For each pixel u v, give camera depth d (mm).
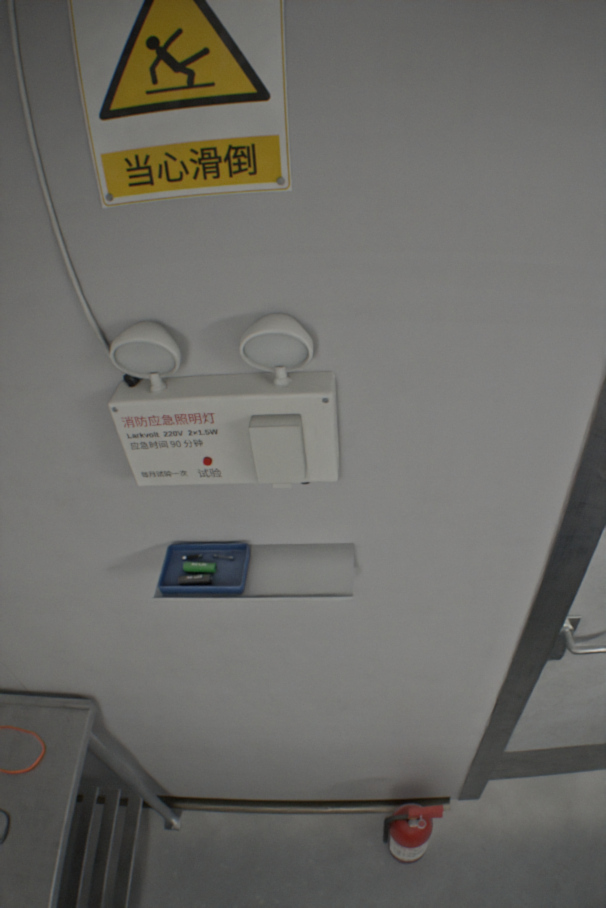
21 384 634
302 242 543
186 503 809
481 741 1514
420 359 657
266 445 643
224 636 1073
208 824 1825
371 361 656
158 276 555
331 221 529
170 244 530
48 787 1081
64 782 1093
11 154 430
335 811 1886
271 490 800
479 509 849
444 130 465
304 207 516
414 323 622
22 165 441
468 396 699
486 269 575
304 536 874
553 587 994
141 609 999
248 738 1446
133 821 1539
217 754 1534
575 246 555
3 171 441
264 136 457
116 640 1075
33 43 354
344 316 611
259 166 478
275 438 636
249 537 870
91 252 524
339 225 533
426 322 621
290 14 377
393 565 935
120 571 916
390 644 1116
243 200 505
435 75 426
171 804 1857
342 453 758
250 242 539
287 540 879
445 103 446
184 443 664
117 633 1057
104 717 1350
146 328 557
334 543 889
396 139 470
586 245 554
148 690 1236
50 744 1149
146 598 975
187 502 807
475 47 406
